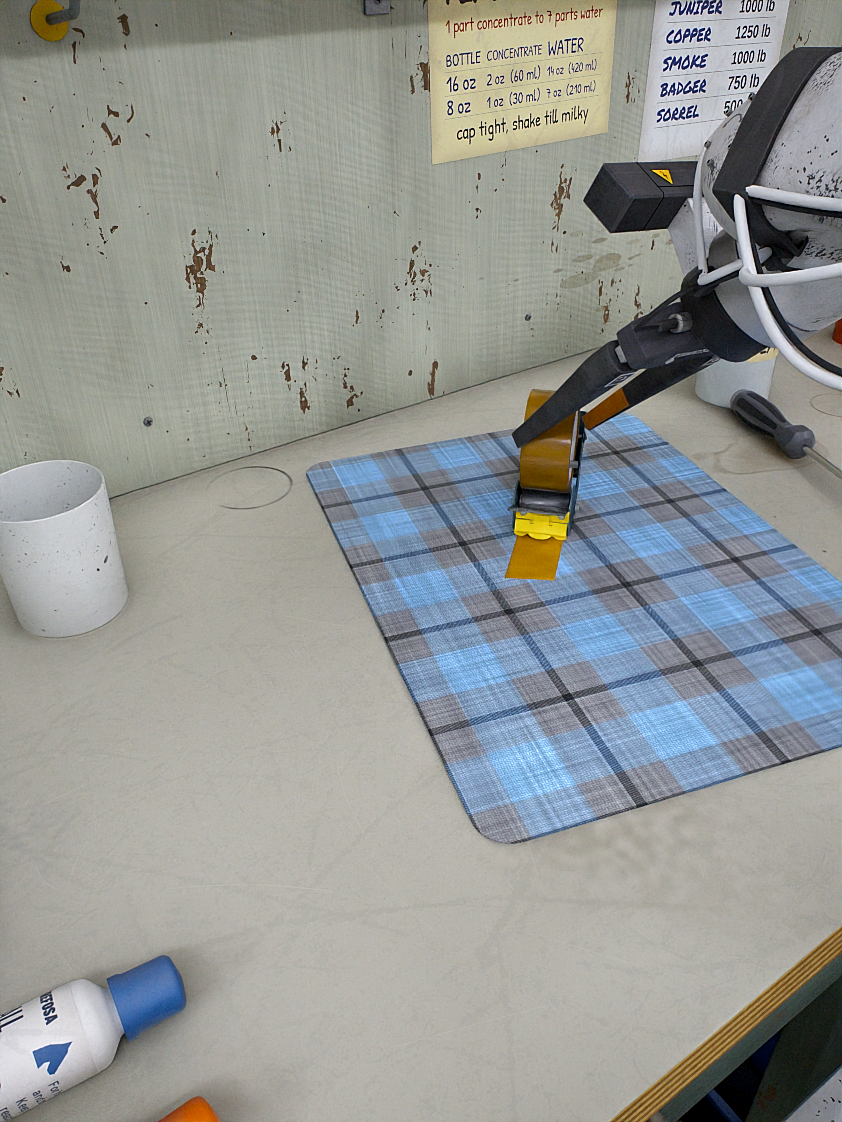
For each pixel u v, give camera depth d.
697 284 0.490
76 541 0.578
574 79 0.834
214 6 0.635
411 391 0.895
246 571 0.673
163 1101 0.364
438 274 0.849
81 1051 0.354
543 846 0.463
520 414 0.884
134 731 0.538
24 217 0.629
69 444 0.722
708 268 0.487
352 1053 0.378
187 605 0.640
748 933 0.420
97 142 0.633
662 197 0.505
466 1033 0.384
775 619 0.609
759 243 0.438
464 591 0.643
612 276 0.980
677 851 0.458
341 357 0.831
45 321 0.669
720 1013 0.389
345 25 0.693
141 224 0.676
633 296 1.013
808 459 0.796
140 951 0.419
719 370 0.869
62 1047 0.351
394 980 0.405
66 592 0.592
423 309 0.858
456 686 0.562
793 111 0.385
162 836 0.474
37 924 0.432
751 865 0.450
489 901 0.437
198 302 0.729
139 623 0.624
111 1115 0.360
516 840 0.465
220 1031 0.387
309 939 0.423
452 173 0.808
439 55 0.748
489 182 0.834
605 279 0.976
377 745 0.524
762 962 0.408
